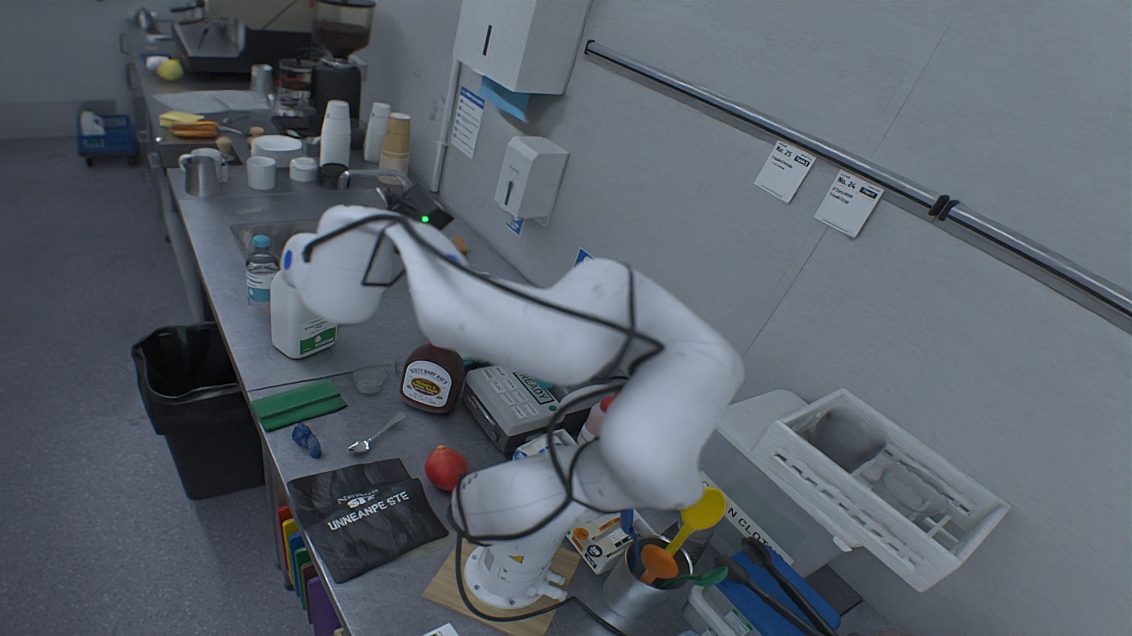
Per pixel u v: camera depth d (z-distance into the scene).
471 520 0.683
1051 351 0.748
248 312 1.342
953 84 0.784
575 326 0.483
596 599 0.927
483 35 1.433
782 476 0.870
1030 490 0.791
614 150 1.353
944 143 0.811
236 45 2.770
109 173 3.440
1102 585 0.717
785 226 1.045
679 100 1.173
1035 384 0.770
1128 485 0.687
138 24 3.210
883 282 0.924
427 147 2.101
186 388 1.796
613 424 0.497
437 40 1.909
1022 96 0.718
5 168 3.251
